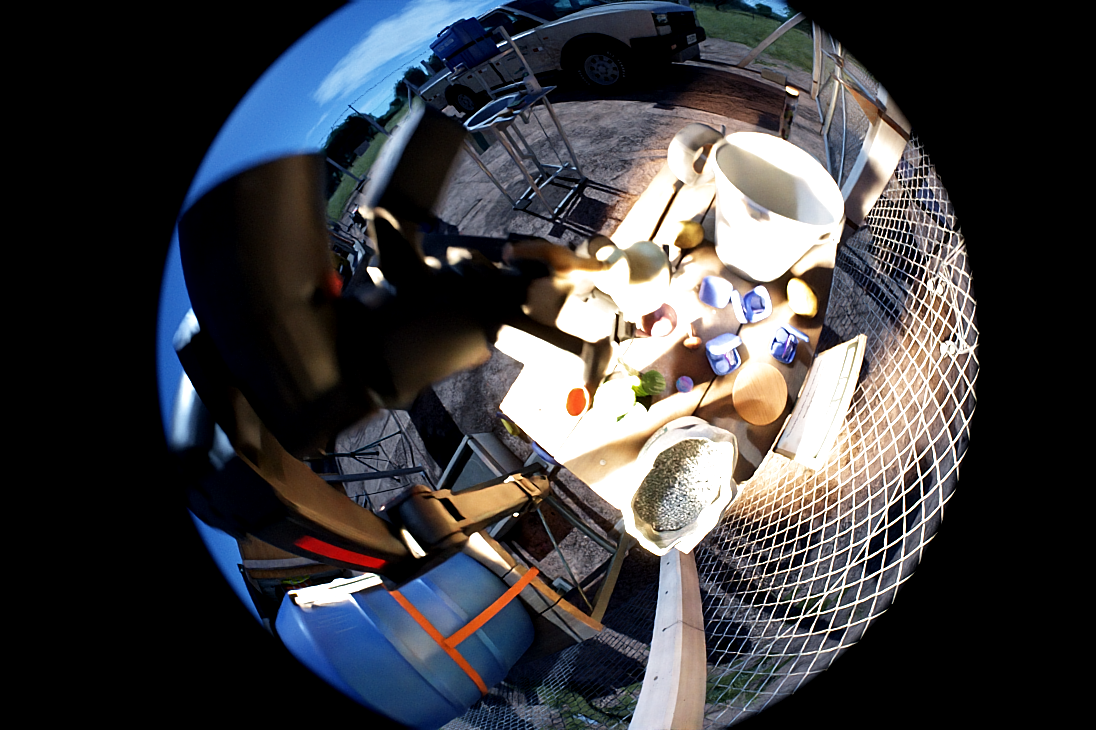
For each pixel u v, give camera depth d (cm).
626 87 166.7
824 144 84.5
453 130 6.1
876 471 48.5
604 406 39.5
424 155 5.9
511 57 160.1
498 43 136.0
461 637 25.2
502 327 10.9
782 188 33.5
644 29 80.2
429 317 8.9
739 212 30.7
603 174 157.5
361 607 18.8
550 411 57.5
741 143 29.6
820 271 38.4
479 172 225.8
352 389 6.6
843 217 19.7
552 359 9.7
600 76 167.9
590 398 53.7
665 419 47.7
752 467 38.2
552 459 93.4
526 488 41.9
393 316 7.8
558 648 38.1
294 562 29.6
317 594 13.7
